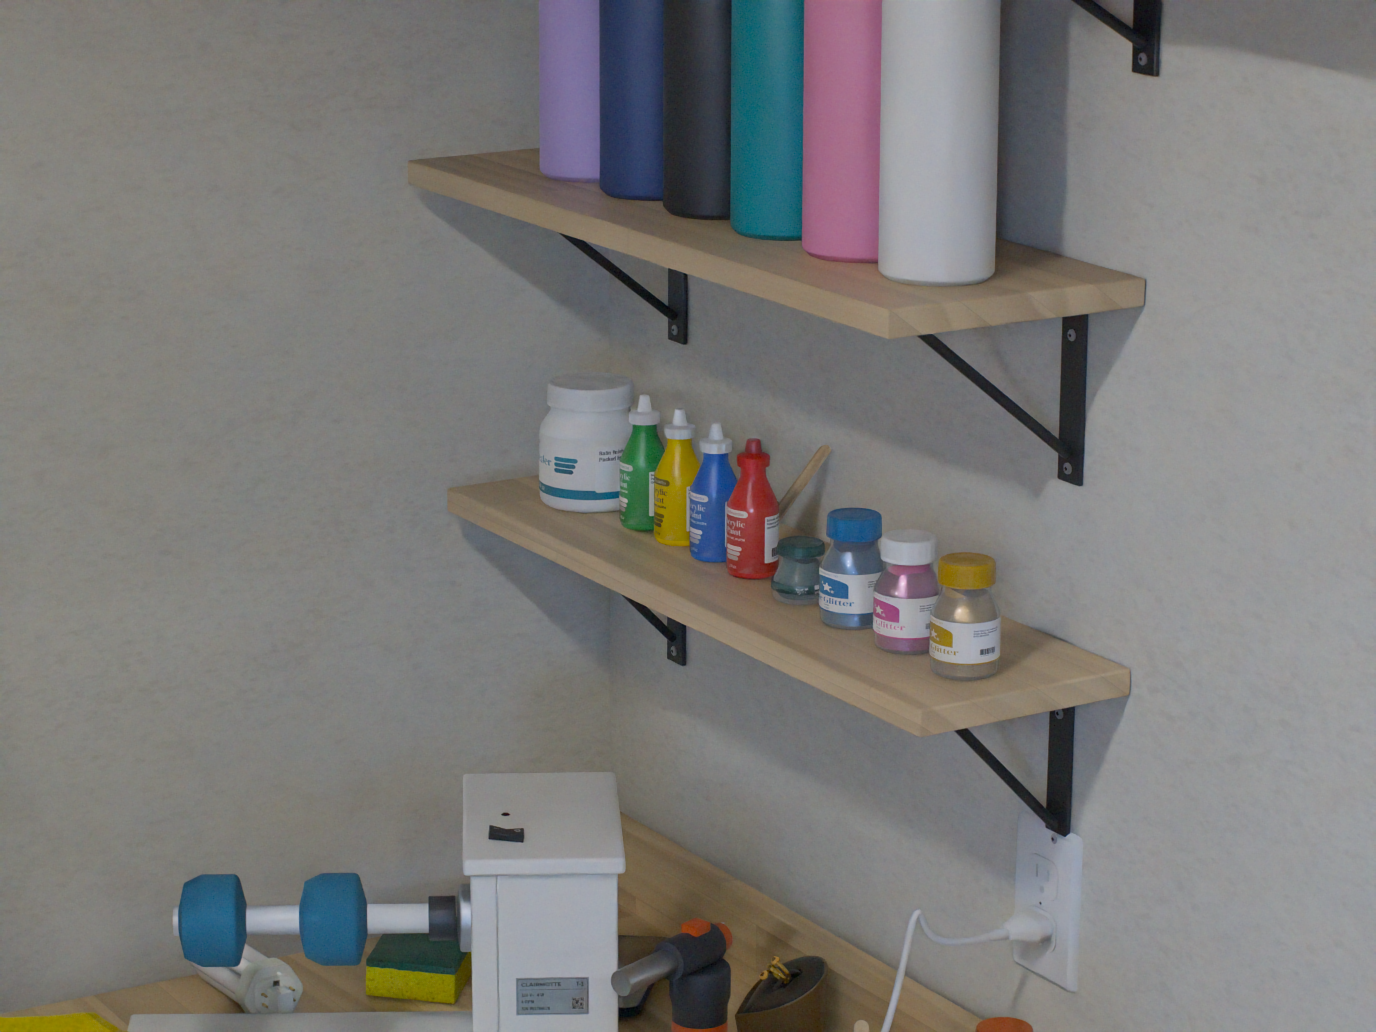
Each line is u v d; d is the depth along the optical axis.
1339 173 2.079
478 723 2.881
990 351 2.410
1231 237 2.173
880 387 2.532
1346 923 2.166
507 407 2.826
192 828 2.768
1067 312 2.224
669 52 2.424
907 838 2.582
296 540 2.756
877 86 2.260
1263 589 2.194
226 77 2.634
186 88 2.619
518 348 2.818
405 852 2.874
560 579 2.889
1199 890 2.291
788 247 2.344
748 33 2.336
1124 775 2.345
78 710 2.693
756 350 2.669
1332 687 2.149
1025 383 2.381
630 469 2.632
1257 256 2.155
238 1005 2.691
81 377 2.630
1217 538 2.226
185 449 2.689
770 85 2.336
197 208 2.647
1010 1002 2.496
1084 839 2.393
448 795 2.882
